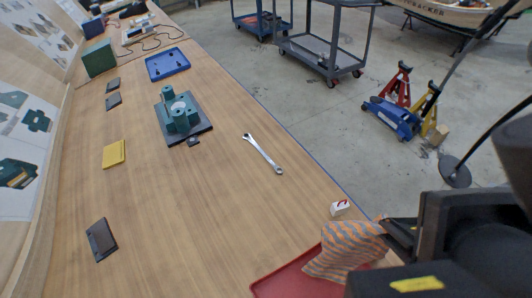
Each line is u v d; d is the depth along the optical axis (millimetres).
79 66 855
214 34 3170
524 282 73
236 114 507
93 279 267
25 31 651
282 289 267
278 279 277
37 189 344
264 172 401
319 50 2266
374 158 1518
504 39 3152
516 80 2179
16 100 431
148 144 462
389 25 3448
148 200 372
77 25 1157
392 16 3907
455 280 54
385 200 1294
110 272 278
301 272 281
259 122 485
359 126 1735
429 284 54
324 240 233
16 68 498
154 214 353
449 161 1394
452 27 2592
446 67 2444
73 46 952
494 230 97
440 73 2324
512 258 80
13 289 228
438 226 106
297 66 2376
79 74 786
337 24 1576
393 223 192
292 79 2207
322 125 1762
